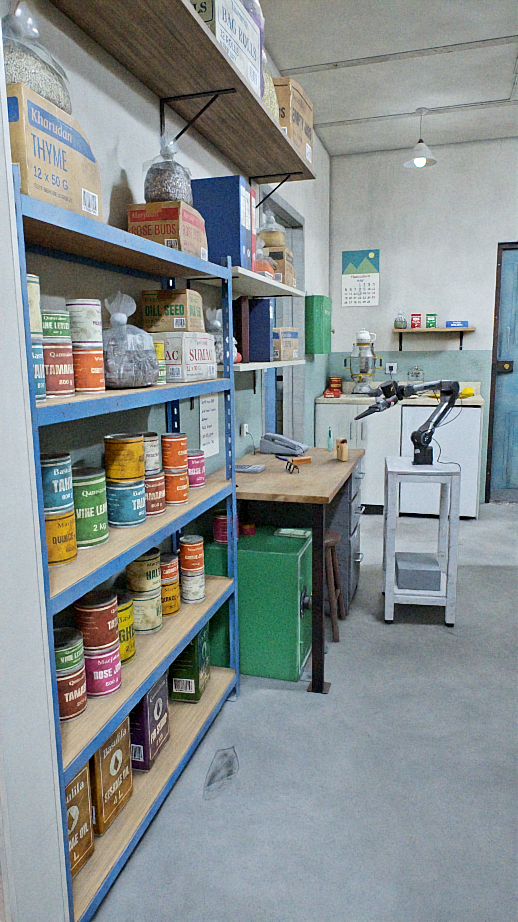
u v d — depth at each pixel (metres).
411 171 4.788
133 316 1.920
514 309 4.824
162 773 1.733
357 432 4.649
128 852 1.489
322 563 2.217
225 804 1.749
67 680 1.358
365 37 3.059
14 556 0.961
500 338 4.890
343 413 4.655
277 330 2.869
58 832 1.101
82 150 1.238
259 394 3.279
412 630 2.809
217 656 2.464
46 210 1.096
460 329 4.698
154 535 1.564
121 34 1.619
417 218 4.832
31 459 0.991
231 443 2.118
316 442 4.753
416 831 1.641
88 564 1.333
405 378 5.061
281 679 2.399
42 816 1.056
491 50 3.211
